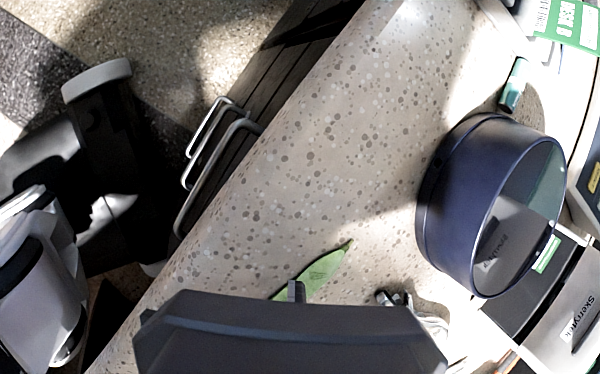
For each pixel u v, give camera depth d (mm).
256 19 790
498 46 179
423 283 240
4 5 456
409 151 186
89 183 653
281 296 192
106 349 200
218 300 107
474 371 403
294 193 172
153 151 840
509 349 438
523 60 178
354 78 158
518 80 180
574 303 176
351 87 159
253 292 189
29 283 250
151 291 190
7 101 601
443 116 185
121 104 609
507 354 449
